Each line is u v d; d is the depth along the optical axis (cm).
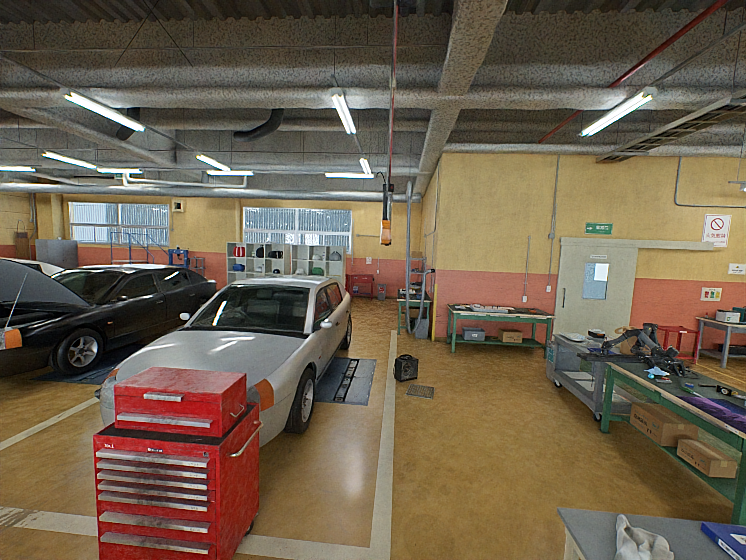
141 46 440.8
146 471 161.3
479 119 599.3
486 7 254.4
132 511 168.2
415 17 409.2
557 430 347.3
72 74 453.3
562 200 625.8
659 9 381.1
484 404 400.5
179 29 433.3
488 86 397.8
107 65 447.7
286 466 274.3
